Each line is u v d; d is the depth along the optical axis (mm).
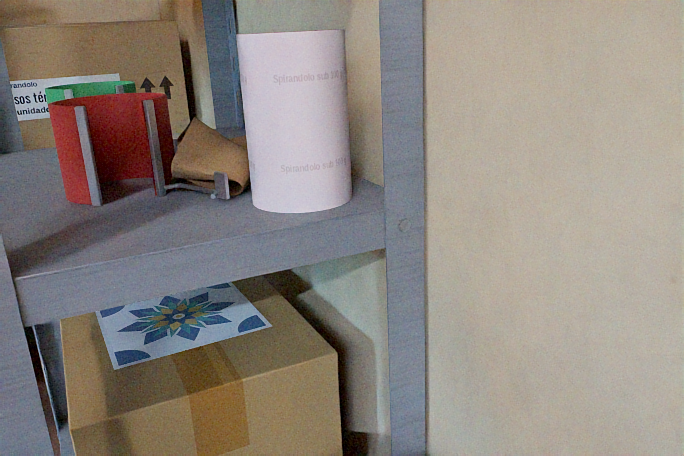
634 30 285
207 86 1049
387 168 449
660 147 284
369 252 588
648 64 282
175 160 499
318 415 596
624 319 322
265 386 559
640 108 290
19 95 990
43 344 860
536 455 410
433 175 462
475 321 447
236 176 508
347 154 472
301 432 592
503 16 363
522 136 367
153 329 646
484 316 435
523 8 347
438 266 479
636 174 299
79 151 496
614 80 300
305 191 454
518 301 398
